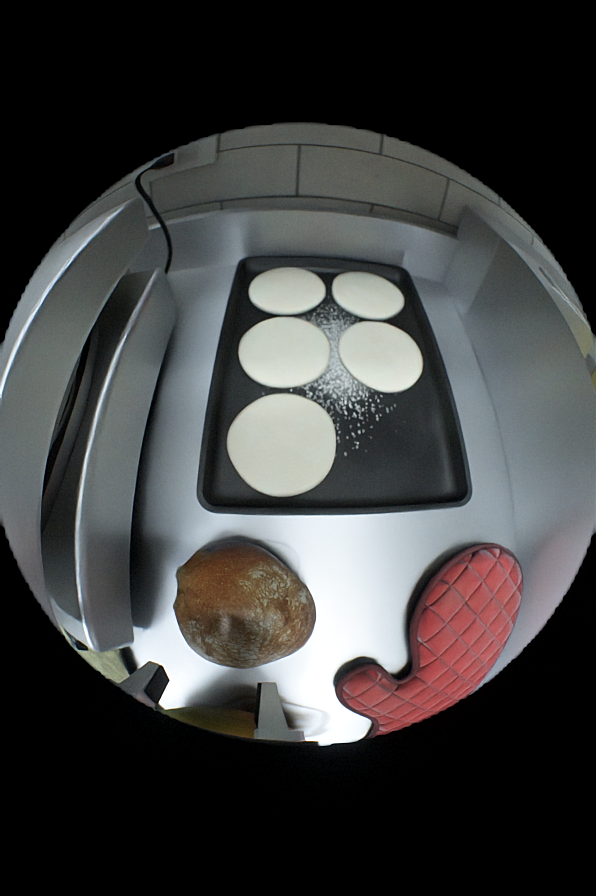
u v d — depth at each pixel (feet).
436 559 0.715
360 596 0.677
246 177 0.816
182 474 0.792
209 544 0.719
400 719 0.400
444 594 0.598
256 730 0.165
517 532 0.729
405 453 0.837
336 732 0.446
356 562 0.714
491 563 0.621
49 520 0.424
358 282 1.089
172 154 0.483
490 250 0.750
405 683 0.503
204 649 0.458
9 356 0.213
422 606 0.611
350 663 0.592
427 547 0.730
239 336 0.992
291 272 1.099
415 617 0.601
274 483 0.753
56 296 0.301
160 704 0.442
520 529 0.716
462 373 0.979
